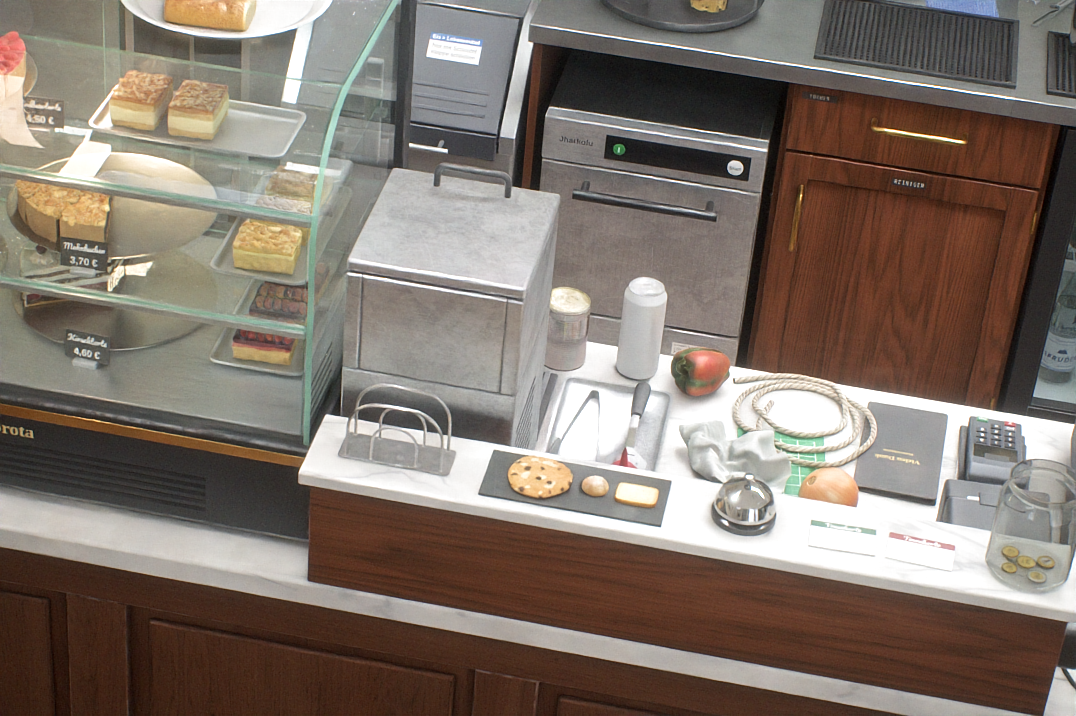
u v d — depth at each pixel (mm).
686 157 4816
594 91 4931
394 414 3209
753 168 4802
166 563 3252
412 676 3350
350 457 3095
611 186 4890
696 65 4697
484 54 4891
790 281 4936
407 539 3150
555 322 3652
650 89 4958
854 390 3716
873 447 3573
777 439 3584
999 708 3113
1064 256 4787
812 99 4701
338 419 3169
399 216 3192
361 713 3408
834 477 3377
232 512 3272
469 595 3182
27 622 3437
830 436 3606
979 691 3104
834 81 4658
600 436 3555
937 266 4858
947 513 3248
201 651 3402
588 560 3111
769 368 5061
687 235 4918
